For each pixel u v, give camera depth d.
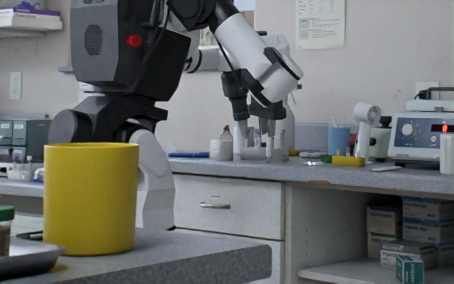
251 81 2.345
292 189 2.630
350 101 3.227
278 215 2.623
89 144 1.169
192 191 2.840
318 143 3.276
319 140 3.274
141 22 2.431
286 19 3.432
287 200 2.632
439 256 2.727
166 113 2.525
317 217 2.713
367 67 3.192
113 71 2.383
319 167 2.521
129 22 2.402
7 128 3.969
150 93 2.463
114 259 1.040
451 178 2.251
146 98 2.485
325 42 3.308
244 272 1.122
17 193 3.347
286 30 3.429
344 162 2.615
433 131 2.493
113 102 2.395
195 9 2.350
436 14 3.036
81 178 1.061
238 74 3.057
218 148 2.816
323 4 3.326
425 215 2.764
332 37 3.291
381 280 2.500
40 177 3.568
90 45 2.549
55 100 4.260
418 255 2.645
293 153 3.051
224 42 2.375
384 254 2.711
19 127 3.917
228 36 2.363
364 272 2.611
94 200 1.062
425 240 2.760
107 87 2.496
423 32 3.062
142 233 1.241
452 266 2.739
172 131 3.771
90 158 1.063
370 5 3.200
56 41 4.284
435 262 2.733
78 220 1.059
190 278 1.053
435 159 2.471
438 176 2.279
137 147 1.109
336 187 2.529
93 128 2.352
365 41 3.204
